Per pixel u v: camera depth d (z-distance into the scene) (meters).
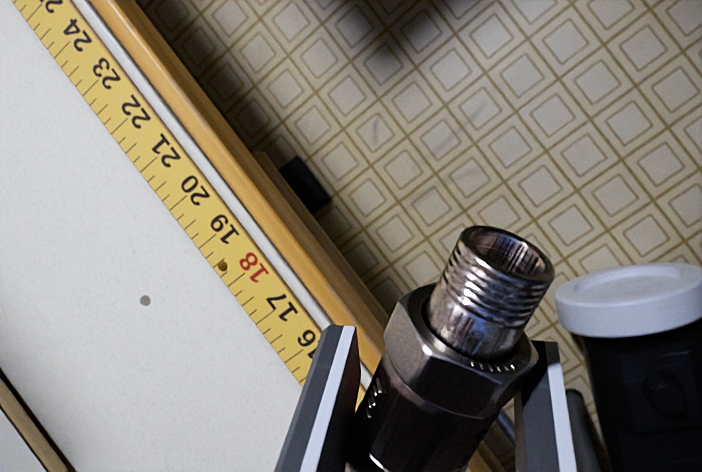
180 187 0.329
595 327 0.834
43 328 0.369
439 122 1.017
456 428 0.138
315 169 1.081
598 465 0.804
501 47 0.976
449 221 1.039
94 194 0.346
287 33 1.054
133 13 0.336
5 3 0.340
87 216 0.349
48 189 0.352
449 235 1.042
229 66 1.089
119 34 0.327
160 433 0.360
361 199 1.069
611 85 0.947
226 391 0.345
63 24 0.330
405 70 1.017
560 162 0.982
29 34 0.339
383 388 0.147
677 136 0.936
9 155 0.355
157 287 0.345
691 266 0.882
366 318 0.334
